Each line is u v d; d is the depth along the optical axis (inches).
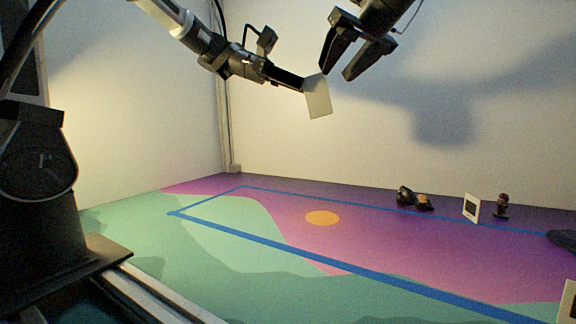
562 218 16.74
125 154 23.90
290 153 31.23
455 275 10.83
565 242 12.64
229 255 12.97
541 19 17.21
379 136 24.78
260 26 30.10
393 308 8.99
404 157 23.86
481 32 19.07
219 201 22.41
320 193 24.23
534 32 17.51
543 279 10.42
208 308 9.21
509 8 17.98
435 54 20.95
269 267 11.78
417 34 21.38
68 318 8.89
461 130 20.95
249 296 9.81
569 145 17.62
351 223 16.75
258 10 29.82
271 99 31.26
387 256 12.50
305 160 30.18
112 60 22.27
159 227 16.85
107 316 8.94
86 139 20.89
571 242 12.38
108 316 8.94
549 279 10.41
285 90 29.86
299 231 15.69
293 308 9.11
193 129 31.35
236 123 35.47
